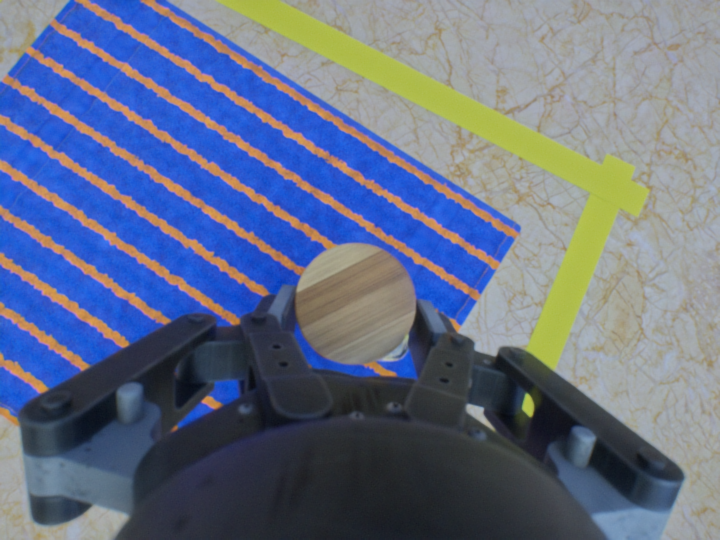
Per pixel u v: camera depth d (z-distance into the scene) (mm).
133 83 332
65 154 322
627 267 333
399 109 342
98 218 317
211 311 311
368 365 311
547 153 342
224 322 311
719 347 327
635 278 332
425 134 340
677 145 348
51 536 291
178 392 120
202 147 327
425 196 329
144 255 315
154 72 334
